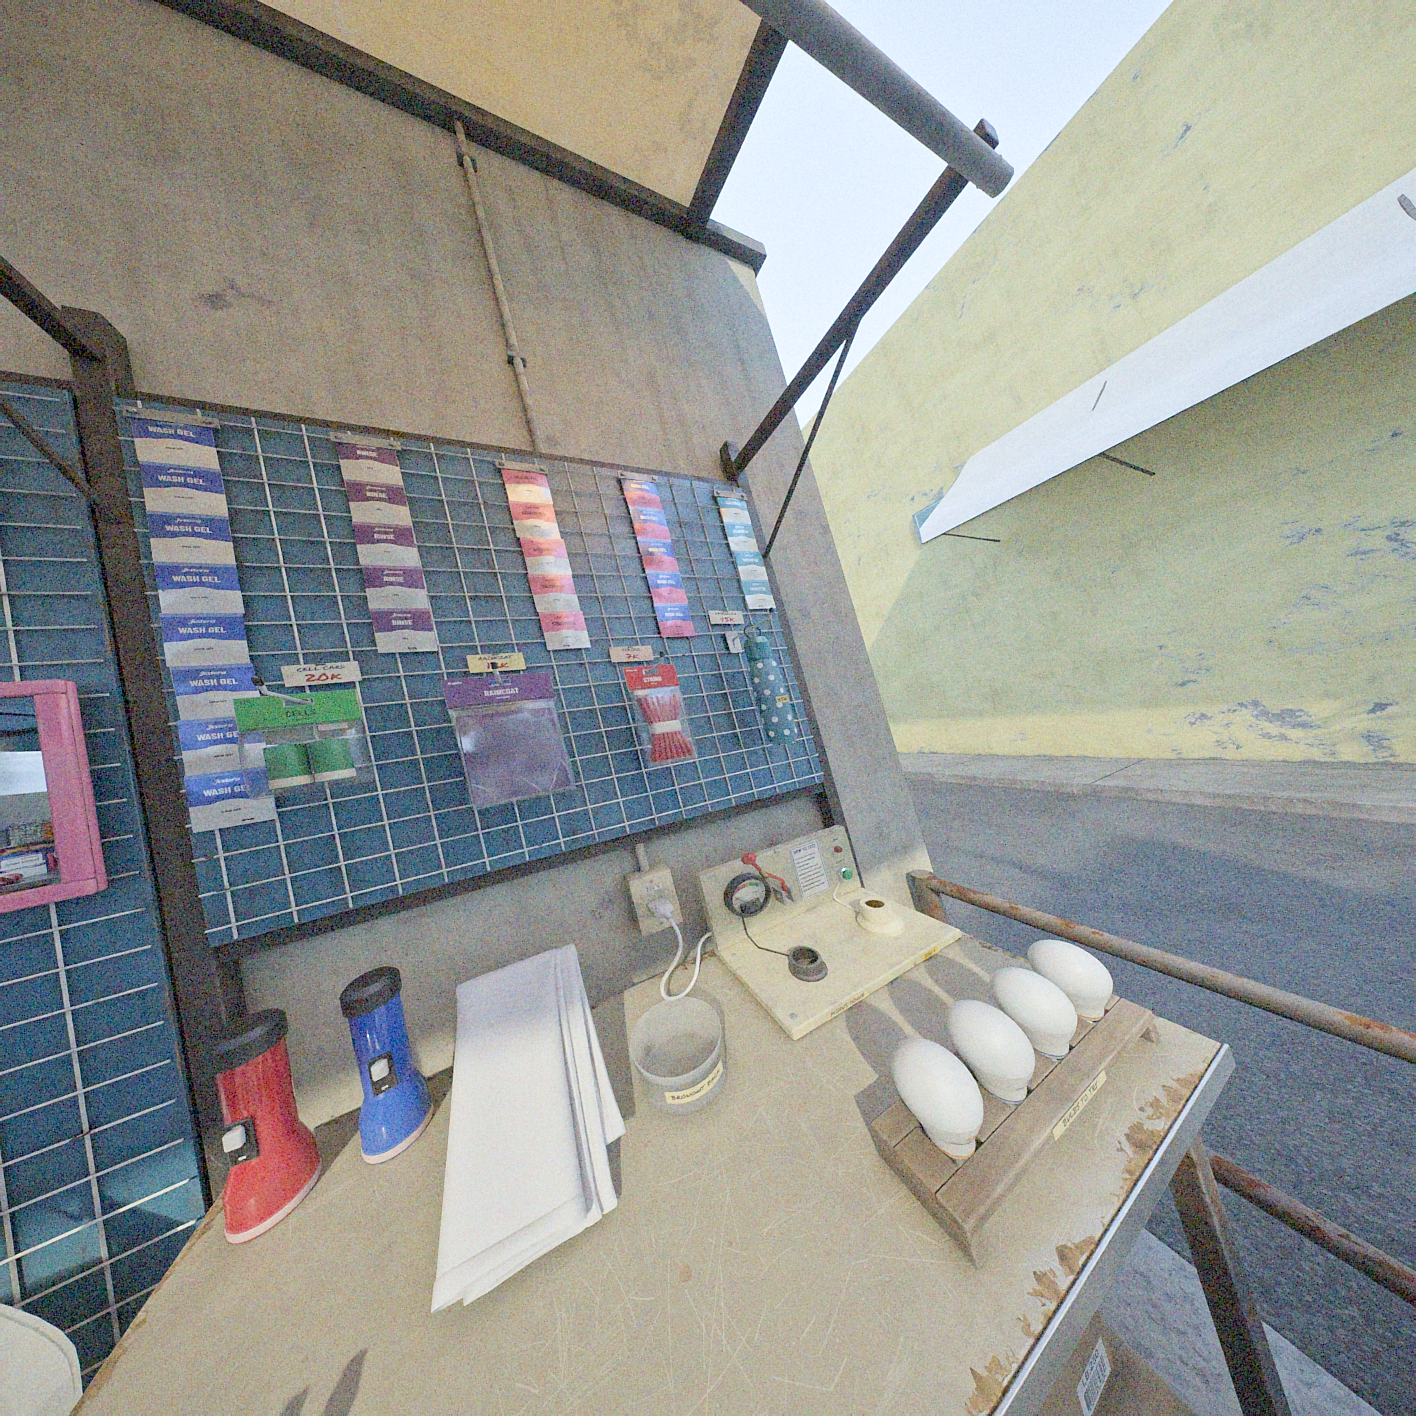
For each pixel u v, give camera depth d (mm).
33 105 476
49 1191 329
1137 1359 415
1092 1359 398
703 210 847
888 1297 225
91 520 407
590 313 759
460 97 694
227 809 402
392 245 625
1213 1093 312
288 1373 231
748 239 948
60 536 394
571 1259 263
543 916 553
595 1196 283
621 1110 360
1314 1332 541
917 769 4138
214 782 402
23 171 462
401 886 458
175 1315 264
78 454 410
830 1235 255
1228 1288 342
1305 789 2132
